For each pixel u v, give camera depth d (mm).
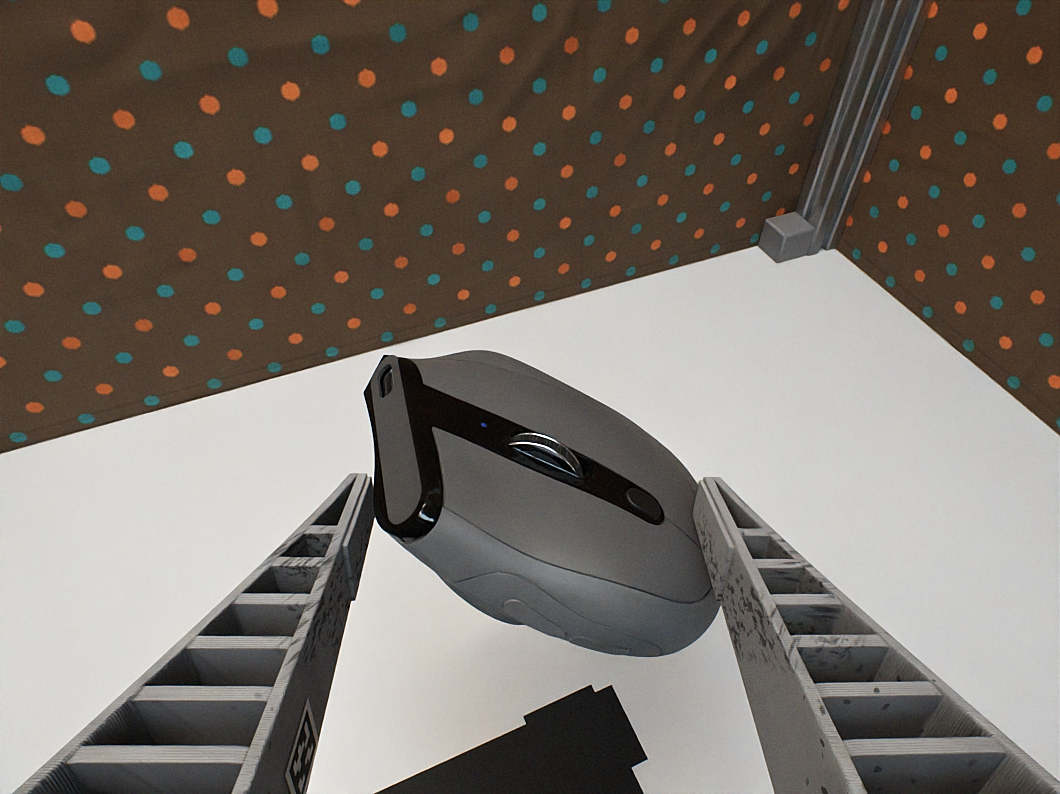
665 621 143
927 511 375
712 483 154
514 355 458
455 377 168
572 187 433
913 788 97
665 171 454
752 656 123
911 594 342
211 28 294
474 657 319
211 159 333
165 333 389
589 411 177
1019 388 430
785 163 494
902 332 476
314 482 387
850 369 451
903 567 352
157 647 321
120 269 352
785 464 397
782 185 509
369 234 398
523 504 142
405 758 289
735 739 295
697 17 384
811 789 98
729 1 385
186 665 106
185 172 332
